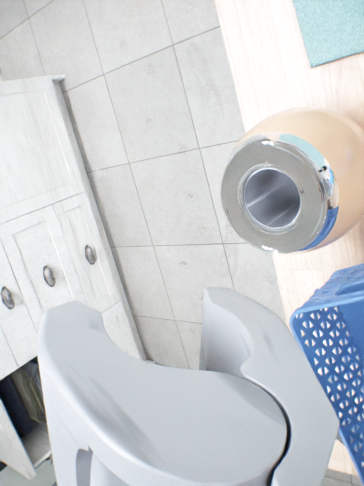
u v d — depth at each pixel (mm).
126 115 1838
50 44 1949
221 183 399
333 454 647
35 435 1980
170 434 107
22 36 2045
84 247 2023
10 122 1735
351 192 359
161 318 2211
